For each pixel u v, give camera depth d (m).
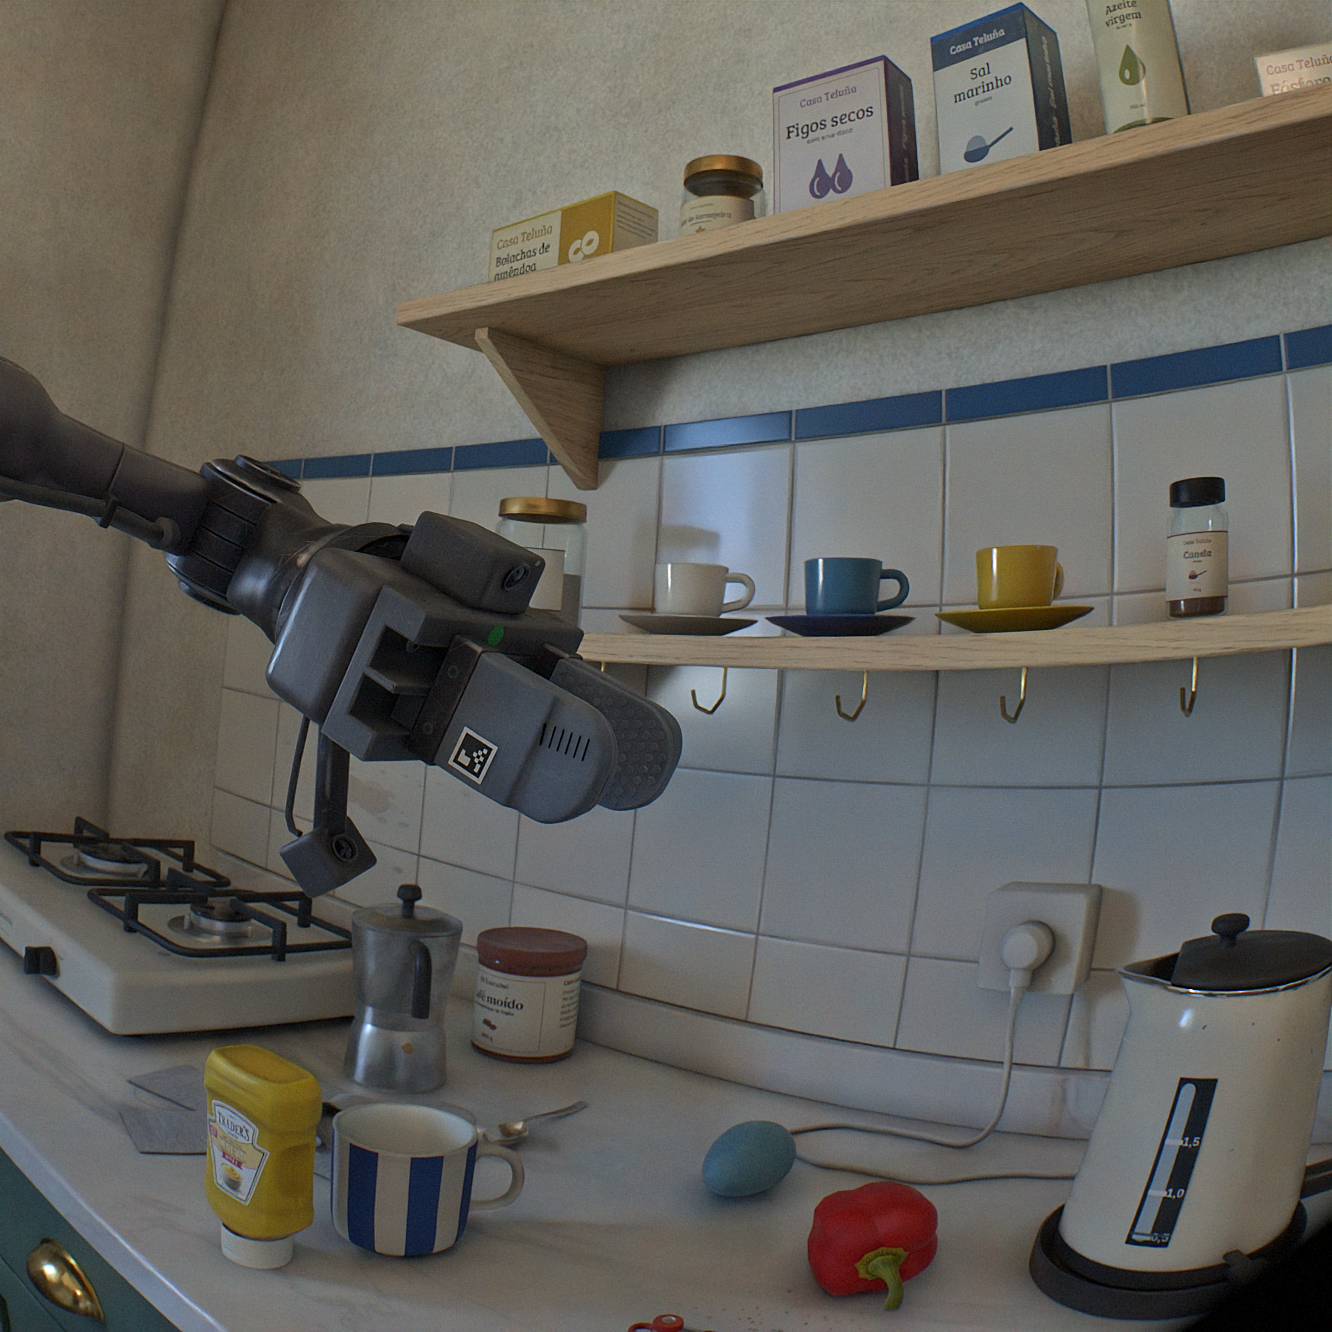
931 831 0.790
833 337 1.015
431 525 0.374
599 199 1.054
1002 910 0.687
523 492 1.228
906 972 0.753
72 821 1.635
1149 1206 0.350
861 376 0.982
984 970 0.676
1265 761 0.616
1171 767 0.669
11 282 1.767
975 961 0.717
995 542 0.839
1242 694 0.649
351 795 1.276
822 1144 0.646
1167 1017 0.418
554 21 1.429
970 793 0.779
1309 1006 0.371
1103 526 0.776
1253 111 0.576
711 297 0.952
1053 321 0.862
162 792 1.575
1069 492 0.806
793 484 0.995
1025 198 0.704
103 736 1.717
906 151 0.876
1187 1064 0.388
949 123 0.832
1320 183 0.620
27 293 1.785
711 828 0.934
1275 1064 0.358
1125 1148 0.389
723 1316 0.400
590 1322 0.400
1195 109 0.809
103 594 1.779
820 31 1.123
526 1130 0.674
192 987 0.805
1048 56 0.807
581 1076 0.819
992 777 0.771
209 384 1.782
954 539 0.866
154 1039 0.784
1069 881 0.691
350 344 1.538
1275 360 0.706
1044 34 0.813
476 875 1.104
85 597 1.755
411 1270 0.453
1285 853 0.576
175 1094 0.667
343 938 1.008
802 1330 0.375
